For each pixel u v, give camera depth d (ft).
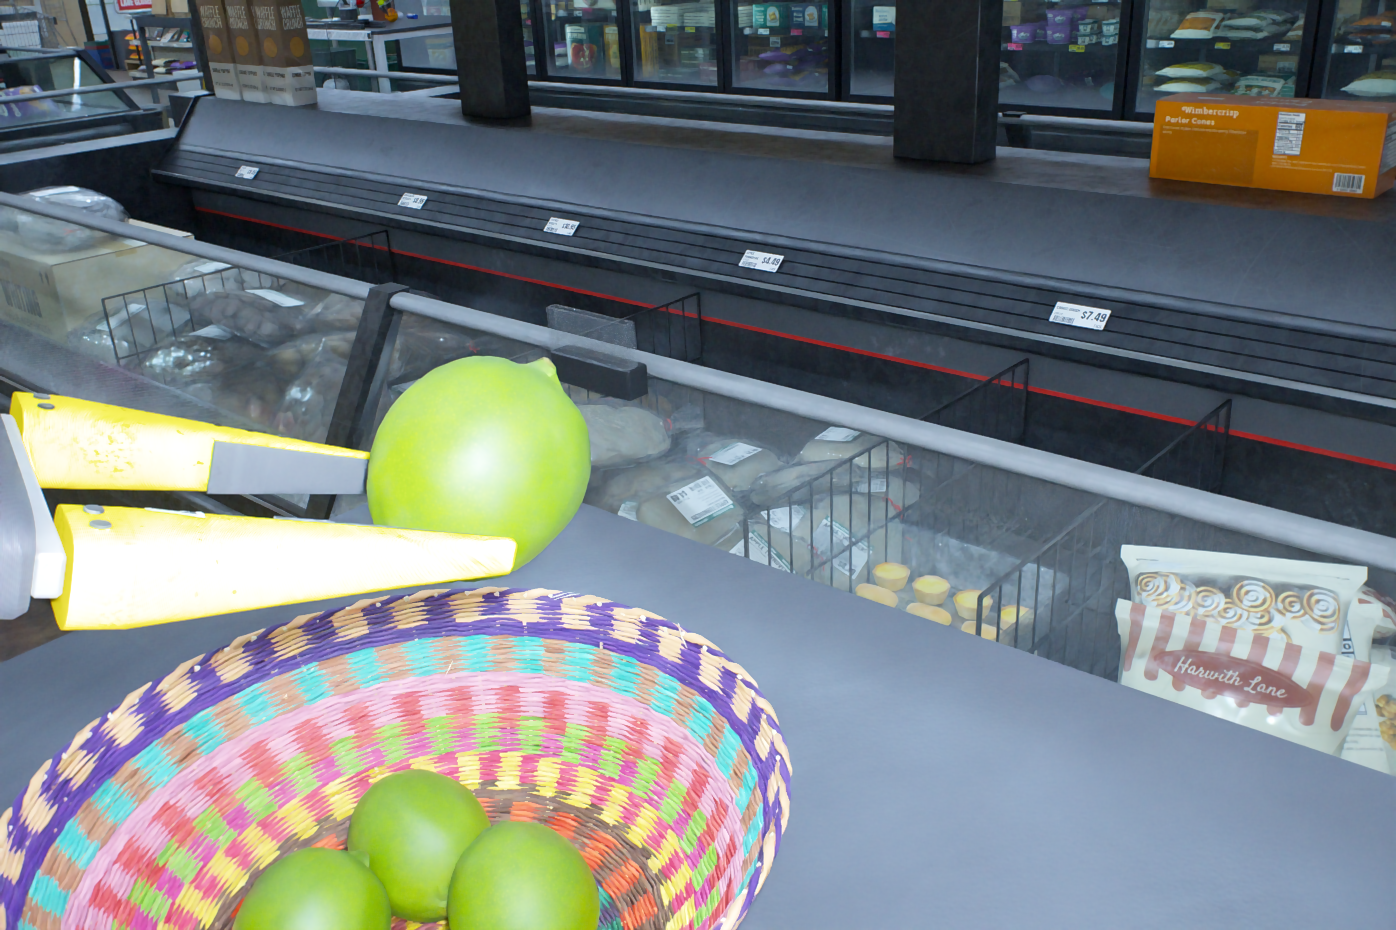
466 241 7.925
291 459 1.207
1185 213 5.325
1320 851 1.895
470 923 1.618
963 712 2.261
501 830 1.700
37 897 1.537
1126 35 17.903
